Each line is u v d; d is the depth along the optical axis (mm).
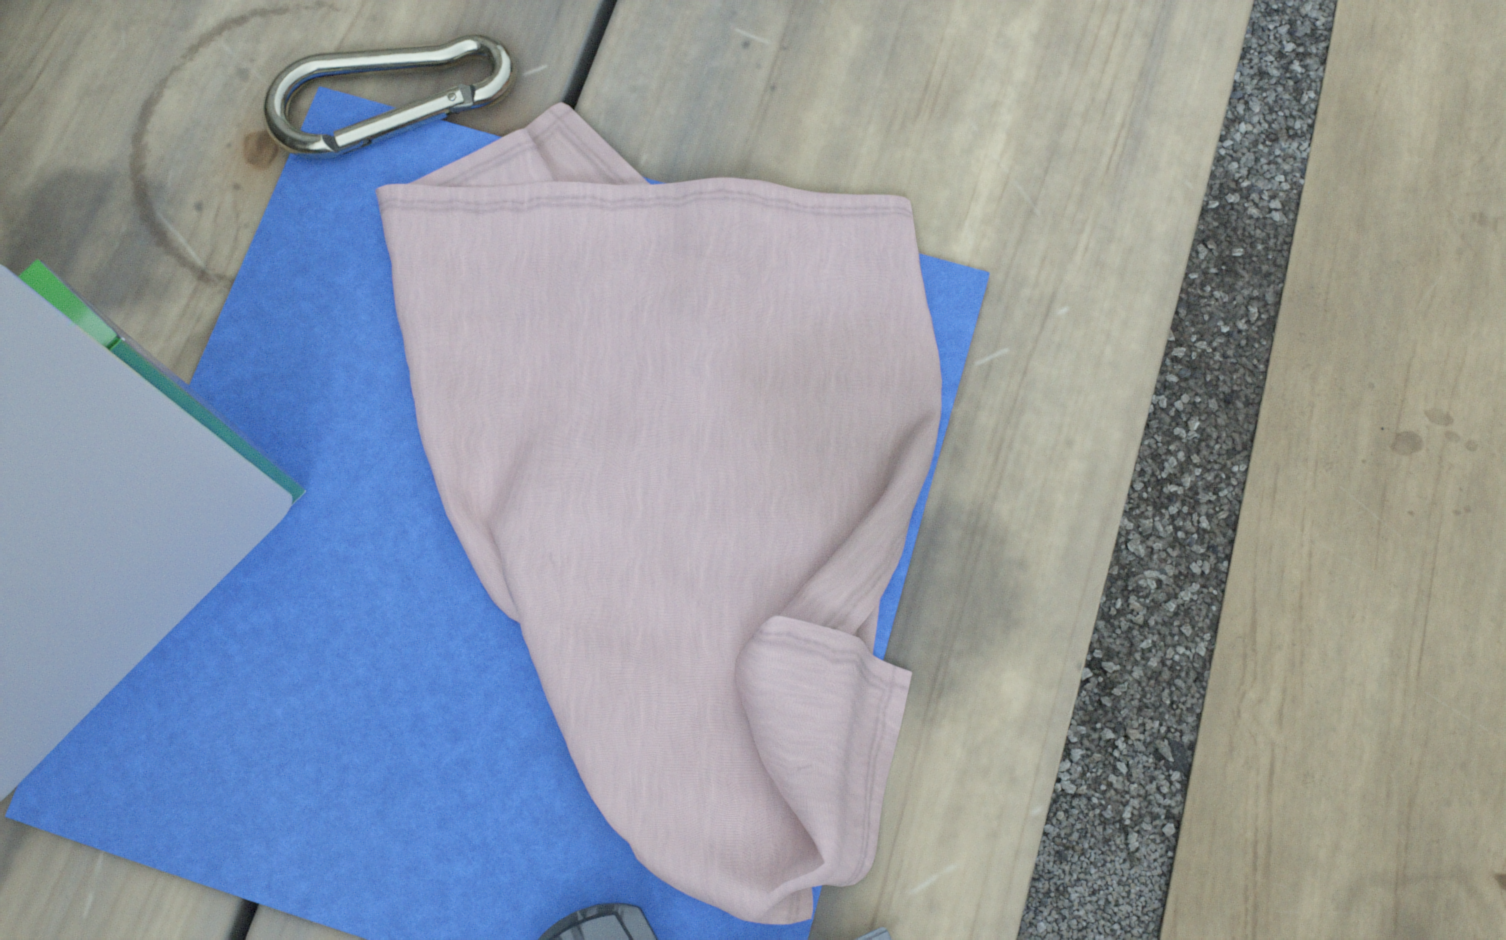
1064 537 400
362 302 417
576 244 412
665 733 370
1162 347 417
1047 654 391
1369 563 1208
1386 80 1337
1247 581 1204
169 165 433
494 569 384
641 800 363
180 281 422
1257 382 1257
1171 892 1134
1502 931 1124
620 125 437
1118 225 427
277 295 417
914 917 372
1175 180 431
